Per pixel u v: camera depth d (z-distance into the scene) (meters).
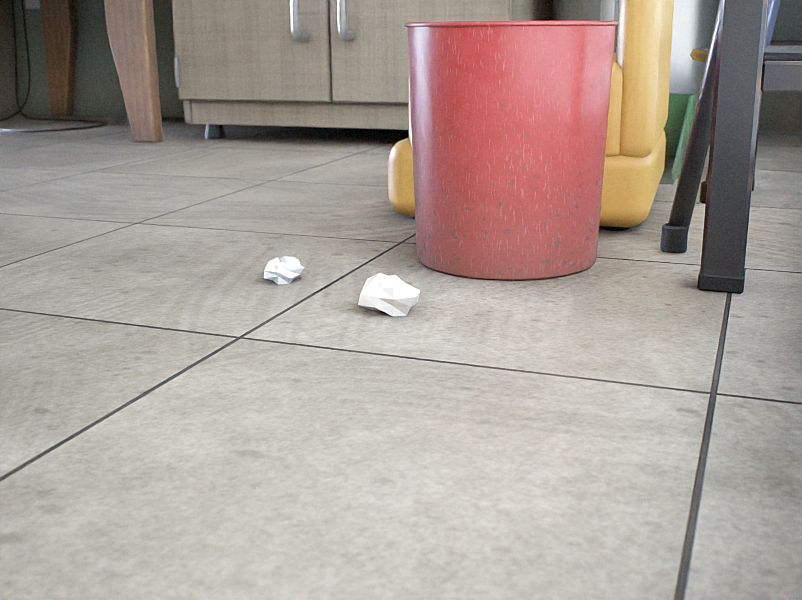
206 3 1.630
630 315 0.662
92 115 2.283
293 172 1.332
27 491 0.417
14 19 2.189
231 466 0.440
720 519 0.387
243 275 0.780
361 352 0.592
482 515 0.393
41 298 0.719
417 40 0.742
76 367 0.571
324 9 1.556
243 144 1.663
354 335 0.625
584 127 0.733
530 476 0.427
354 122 1.611
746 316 0.657
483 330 0.633
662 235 0.846
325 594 0.339
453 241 0.760
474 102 0.716
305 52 1.589
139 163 1.444
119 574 0.352
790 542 0.369
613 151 0.895
